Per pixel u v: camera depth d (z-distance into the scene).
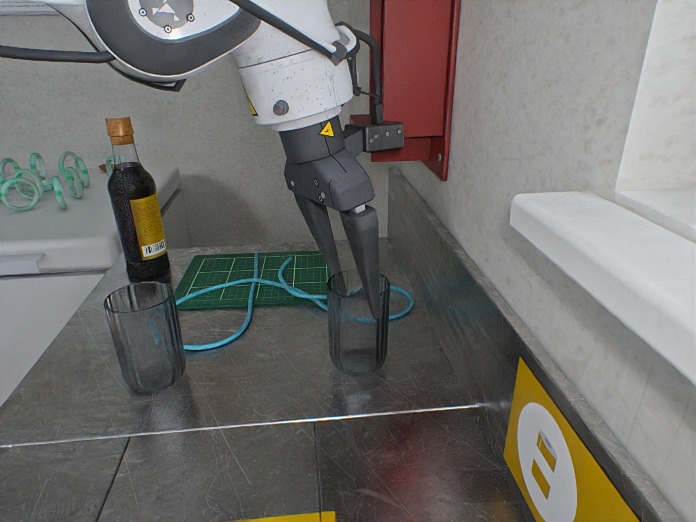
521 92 0.365
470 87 0.470
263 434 0.449
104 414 0.476
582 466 0.281
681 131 0.254
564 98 0.308
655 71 0.239
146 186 0.698
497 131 0.413
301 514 0.367
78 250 0.904
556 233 0.232
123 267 0.784
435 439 0.440
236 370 0.536
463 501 0.381
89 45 1.388
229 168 1.575
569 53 0.299
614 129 0.261
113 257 0.919
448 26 0.496
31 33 1.361
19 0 1.320
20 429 0.459
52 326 0.970
